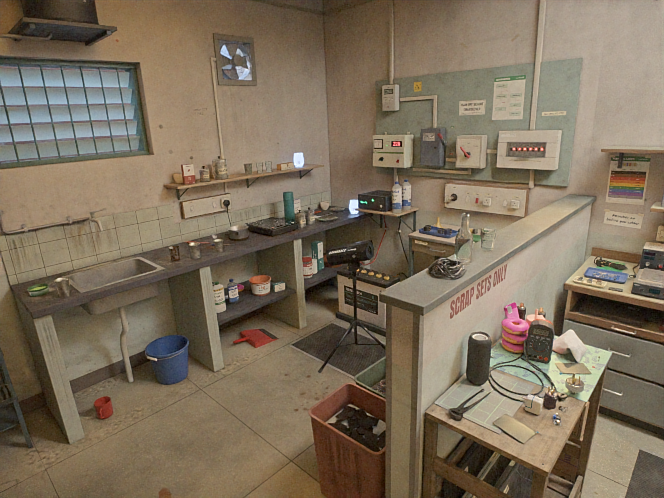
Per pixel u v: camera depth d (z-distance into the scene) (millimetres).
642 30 2211
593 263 2519
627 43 2272
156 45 2722
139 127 2840
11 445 2272
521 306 1751
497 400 1351
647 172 2353
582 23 2395
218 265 3379
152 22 2676
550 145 2594
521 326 1587
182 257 2738
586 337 2237
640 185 2392
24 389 2507
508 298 1736
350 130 3818
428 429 1336
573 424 1231
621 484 1864
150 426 2394
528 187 2843
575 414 1272
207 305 2765
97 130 2698
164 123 2856
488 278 1530
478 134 2977
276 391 2670
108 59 2530
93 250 2655
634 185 2413
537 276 1989
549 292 2206
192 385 2767
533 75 2631
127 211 2780
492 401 1348
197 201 3091
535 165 2686
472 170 3076
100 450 2221
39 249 2433
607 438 2141
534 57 2619
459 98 3010
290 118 3650
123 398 2656
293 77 3594
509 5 2643
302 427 2341
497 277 1595
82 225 2582
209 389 2718
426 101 3198
